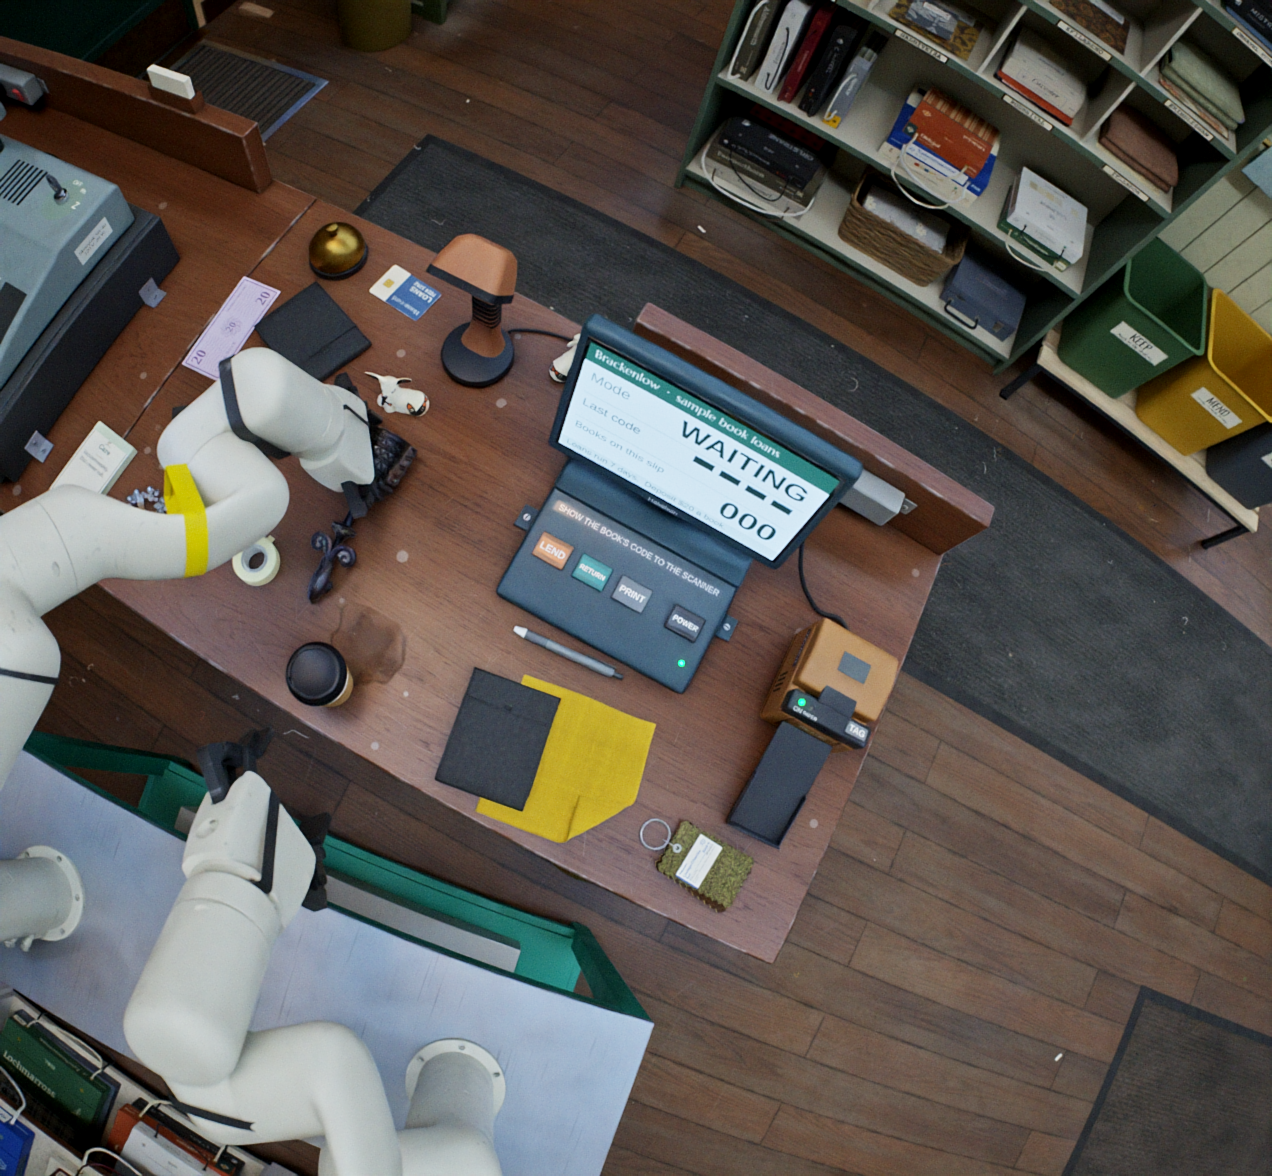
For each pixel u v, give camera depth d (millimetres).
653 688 940
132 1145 1143
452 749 859
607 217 2164
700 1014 1719
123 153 943
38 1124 940
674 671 930
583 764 901
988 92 1780
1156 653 2239
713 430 763
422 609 901
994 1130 1786
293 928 860
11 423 750
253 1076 388
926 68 1804
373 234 999
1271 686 2344
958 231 2209
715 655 966
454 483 944
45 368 768
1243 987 2059
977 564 2152
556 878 1727
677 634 933
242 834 500
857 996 1805
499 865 1707
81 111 913
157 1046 349
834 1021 1778
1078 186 1898
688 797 919
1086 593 2222
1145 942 2012
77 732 1539
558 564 914
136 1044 348
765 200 2171
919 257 2112
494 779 859
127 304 866
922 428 2218
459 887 1568
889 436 2184
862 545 1045
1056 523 2254
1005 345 2258
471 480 950
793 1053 1739
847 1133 1712
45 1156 919
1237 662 2323
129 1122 1189
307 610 870
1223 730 2244
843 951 1825
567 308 2060
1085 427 2385
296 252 968
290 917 516
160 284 914
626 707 928
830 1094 1730
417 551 915
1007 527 2206
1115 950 1984
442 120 2138
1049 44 1504
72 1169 912
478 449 961
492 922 1536
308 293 944
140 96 840
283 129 2018
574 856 875
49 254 712
